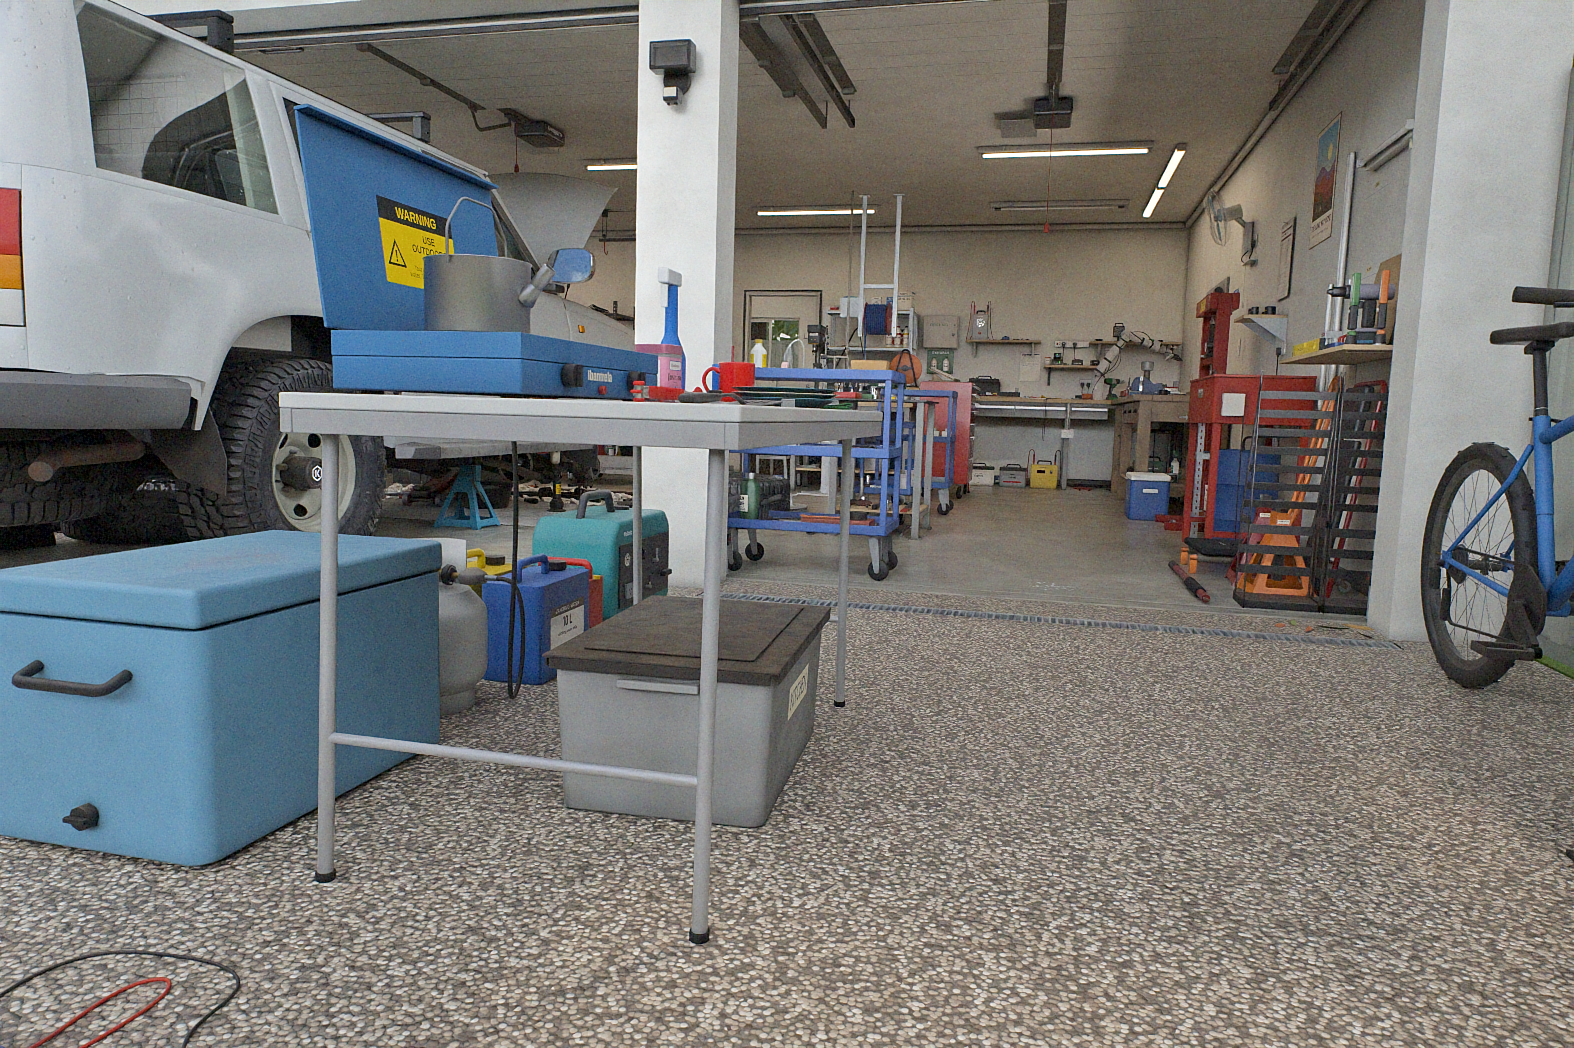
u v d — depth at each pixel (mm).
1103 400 9931
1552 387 3114
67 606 1475
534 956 1283
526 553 4748
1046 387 10674
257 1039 1101
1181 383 10200
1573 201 3052
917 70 5616
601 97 6280
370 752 1823
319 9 4172
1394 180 4193
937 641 3147
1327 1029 1177
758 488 4410
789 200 9700
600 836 1647
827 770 1982
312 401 1375
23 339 2748
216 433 3253
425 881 1475
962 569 4651
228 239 3309
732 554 4388
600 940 1326
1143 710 2459
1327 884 1551
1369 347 3711
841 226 10968
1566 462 3024
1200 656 3049
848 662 2848
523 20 4152
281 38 4433
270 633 1566
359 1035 1113
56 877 1454
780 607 2151
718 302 3877
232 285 3275
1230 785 1965
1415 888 1546
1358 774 2049
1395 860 1645
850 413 1945
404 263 1588
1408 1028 1184
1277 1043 1148
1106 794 1898
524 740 2106
